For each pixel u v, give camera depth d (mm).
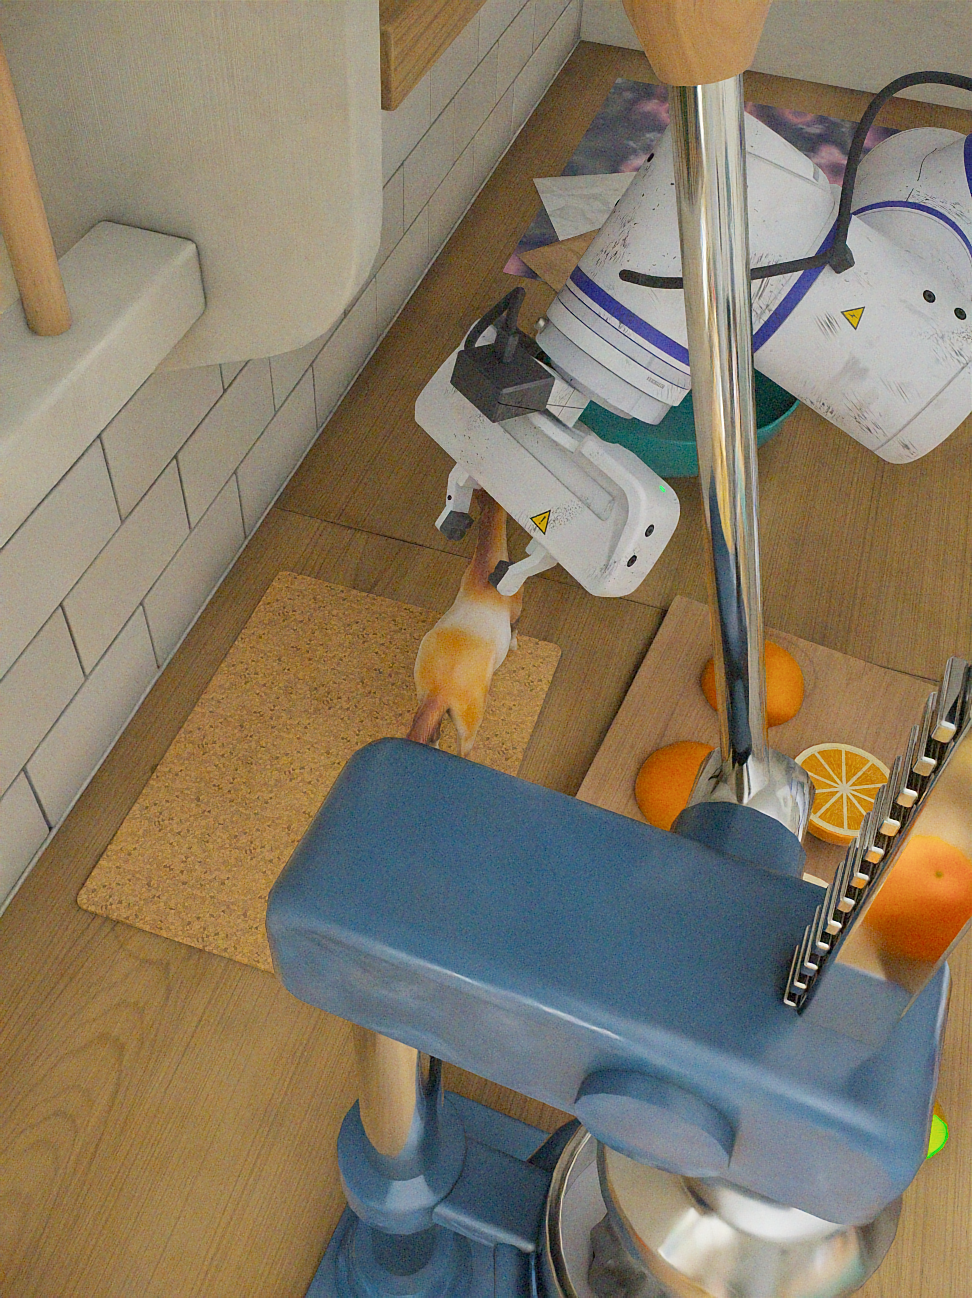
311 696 877
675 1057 260
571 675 906
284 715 864
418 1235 519
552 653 915
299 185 315
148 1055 700
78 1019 712
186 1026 713
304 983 307
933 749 195
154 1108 680
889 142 793
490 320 668
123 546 785
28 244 284
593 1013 265
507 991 269
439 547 991
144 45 300
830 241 654
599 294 681
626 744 840
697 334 228
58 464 298
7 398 286
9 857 749
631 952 273
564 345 698
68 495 703
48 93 319
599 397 712
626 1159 334
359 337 1118
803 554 1005
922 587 985
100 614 780
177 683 884
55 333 303
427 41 433
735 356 230
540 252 1294
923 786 201
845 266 644
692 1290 320
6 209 277
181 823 801
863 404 681
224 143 313
